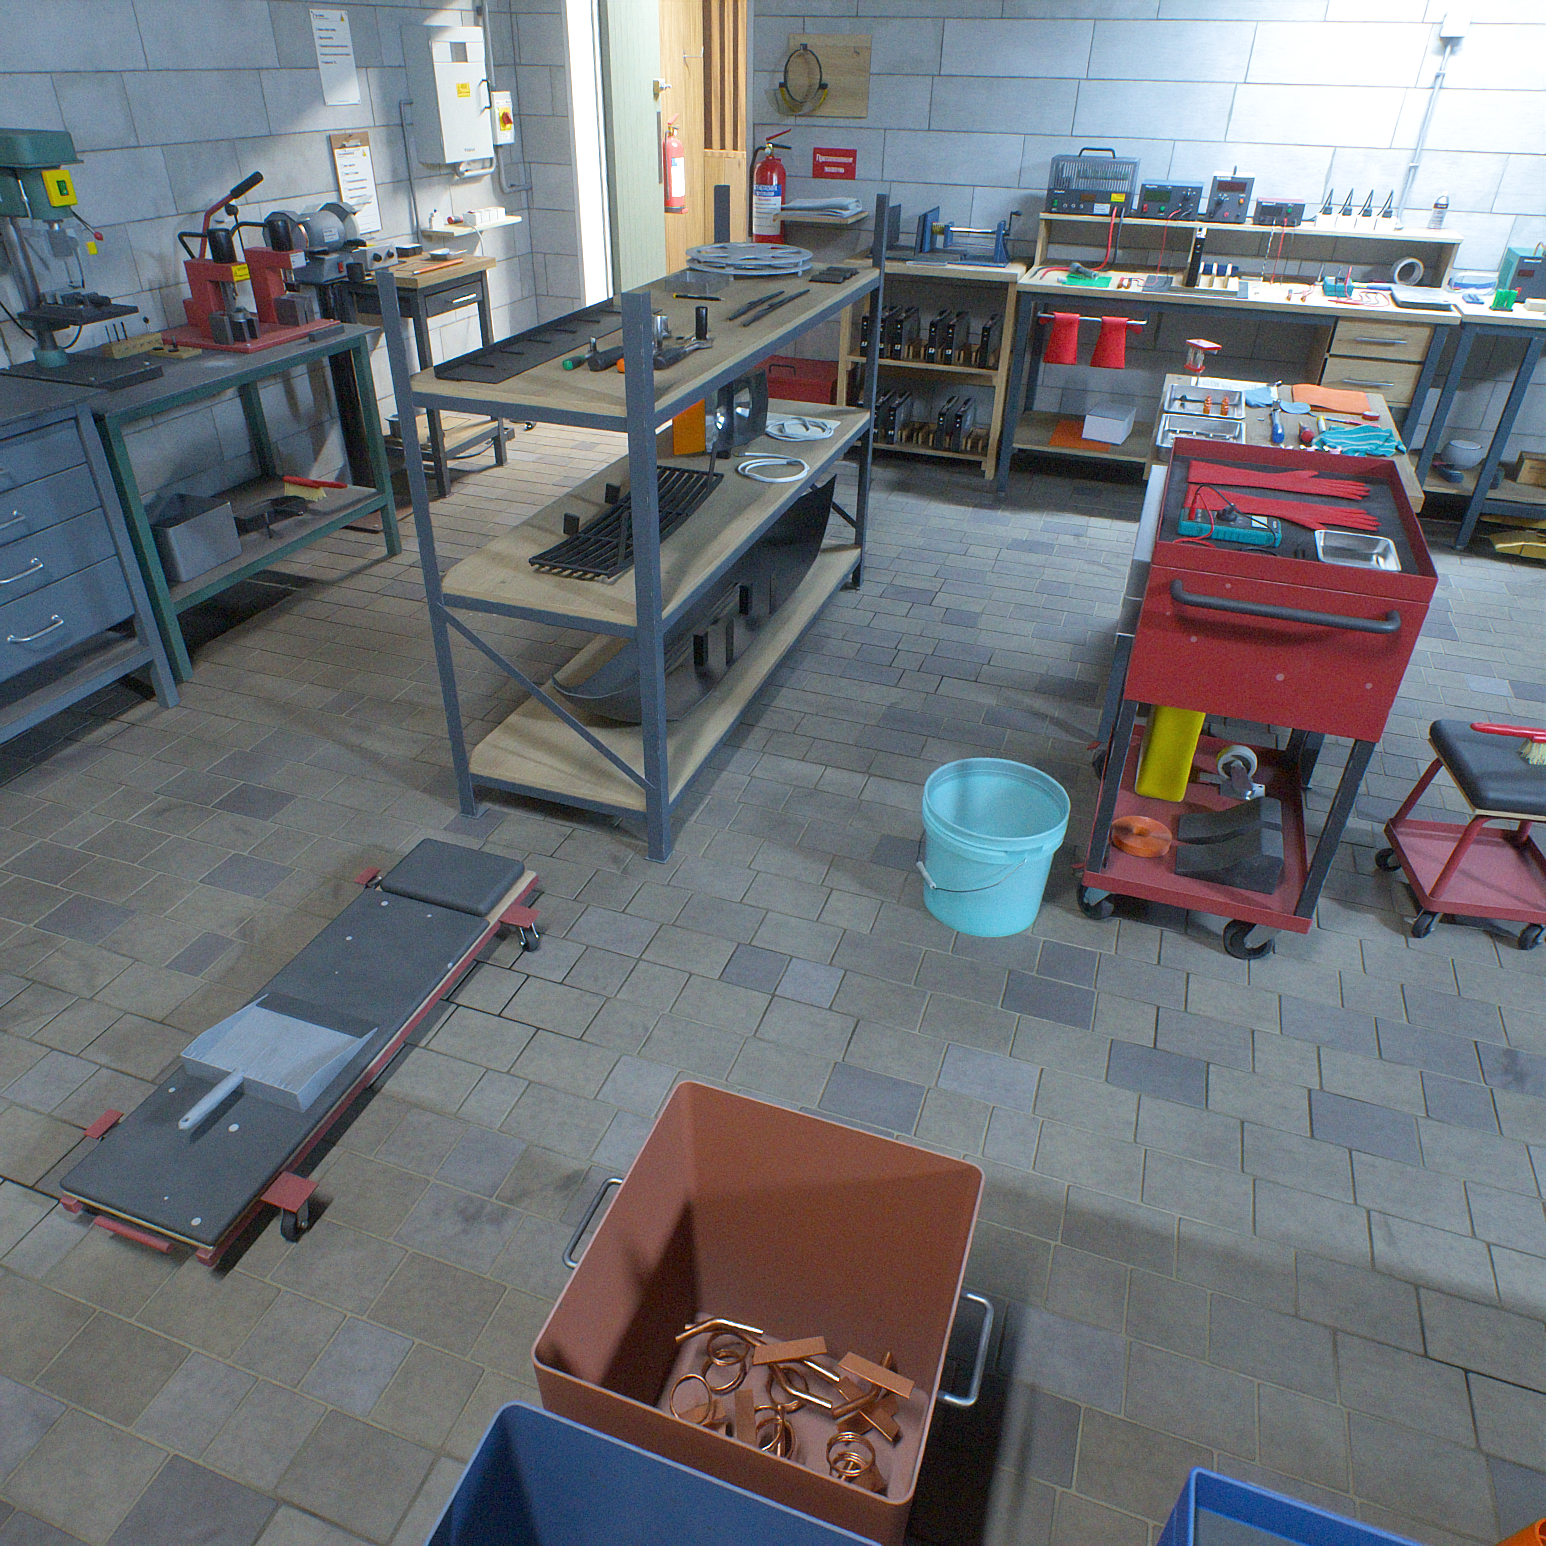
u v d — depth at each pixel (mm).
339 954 2196
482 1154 1941
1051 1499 1493
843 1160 1415
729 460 3203
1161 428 2762
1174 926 2476
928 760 3039
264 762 2975
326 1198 1863
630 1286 1398
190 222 3719
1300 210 4262
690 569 2535
